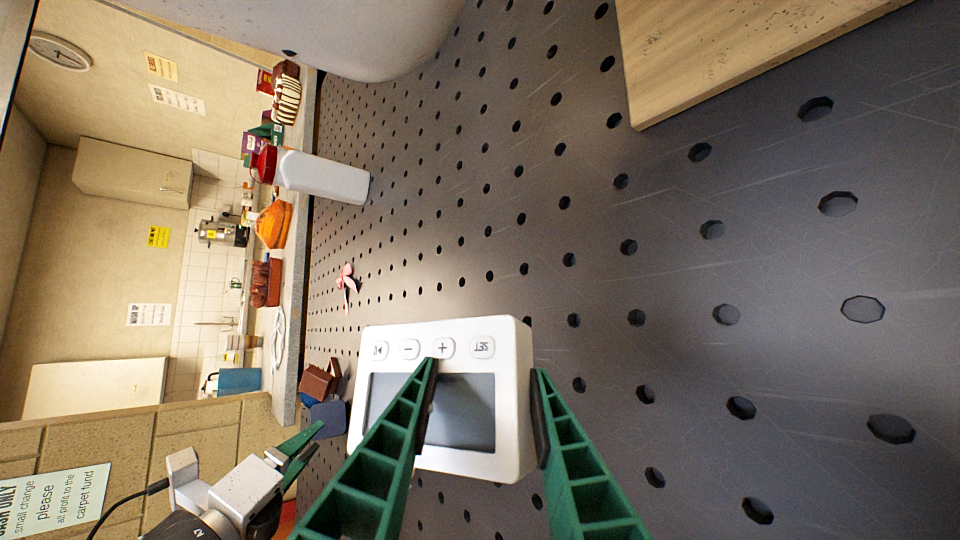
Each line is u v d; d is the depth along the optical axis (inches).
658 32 8.44
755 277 6.84
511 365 4.08
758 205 6.90
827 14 5.99
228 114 97.00
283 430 47.54
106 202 114.45
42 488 33.39
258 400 46.22
